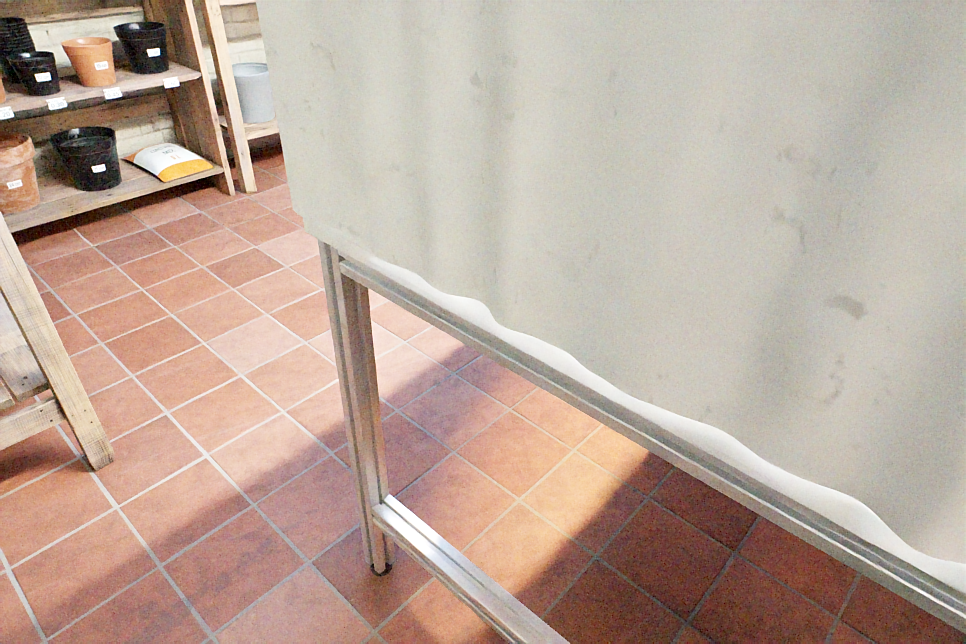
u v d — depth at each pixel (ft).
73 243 7.435
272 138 10.161
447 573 3.243
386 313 6.418
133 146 8.652
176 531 4.251
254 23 9.180
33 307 3.852
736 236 1.317
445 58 1.641
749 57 1.151
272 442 4.934
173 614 3.779
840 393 1.305
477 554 4.165
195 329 6.110
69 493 4.487
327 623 3.759
